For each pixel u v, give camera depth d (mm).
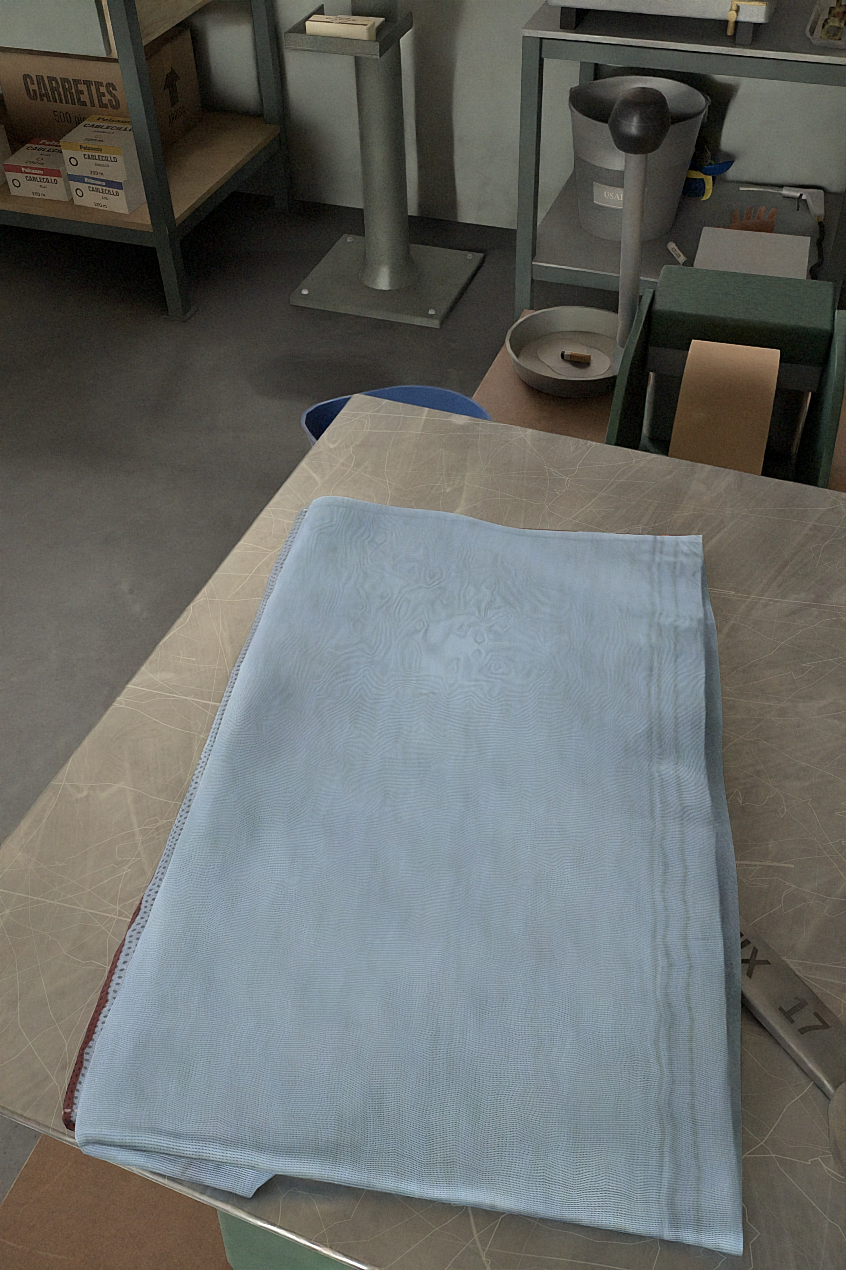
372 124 2547
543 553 444
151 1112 291
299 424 2443
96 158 2587
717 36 2124
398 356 2620
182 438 2418
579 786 354
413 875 339
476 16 2719
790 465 851
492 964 318
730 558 453
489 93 2829
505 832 347
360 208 3154
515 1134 289
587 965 317
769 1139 296
